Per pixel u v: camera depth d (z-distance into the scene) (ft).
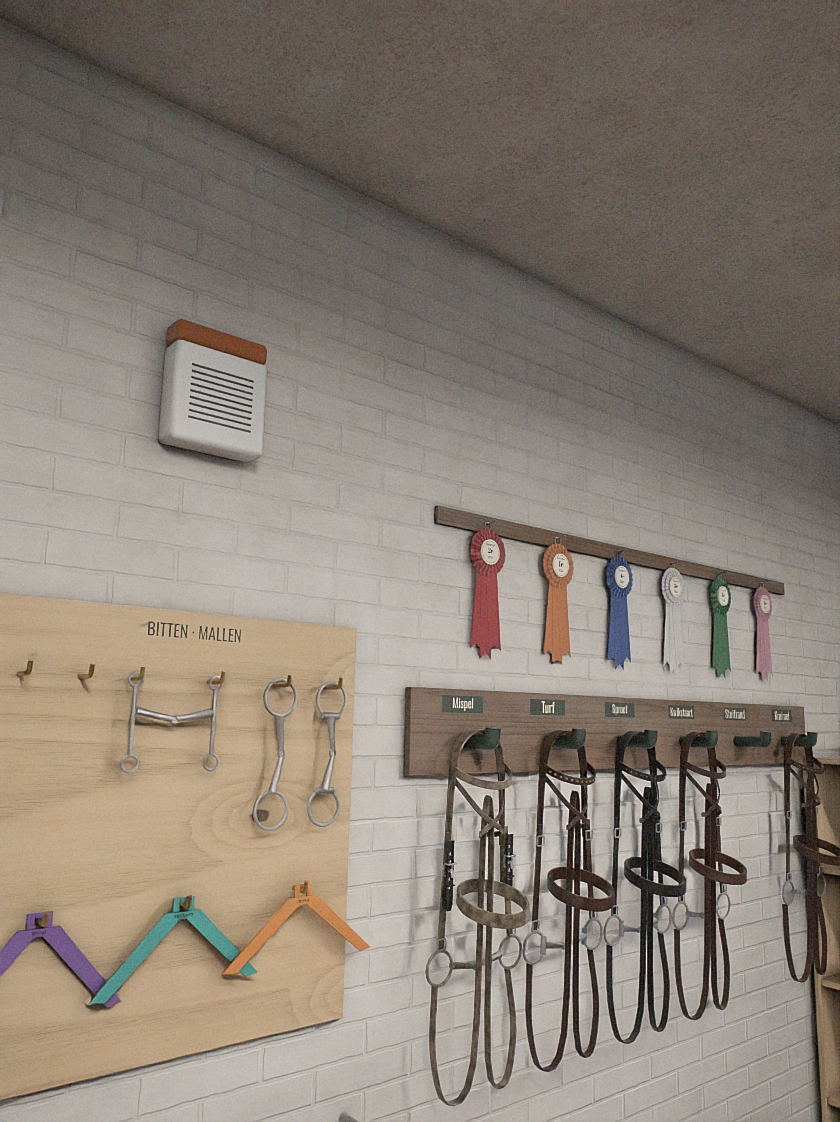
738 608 8.617
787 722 8.818
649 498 7.878
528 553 6.756
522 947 5.936
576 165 5.741
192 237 5.205
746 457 9.081
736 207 6.167
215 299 5.254
